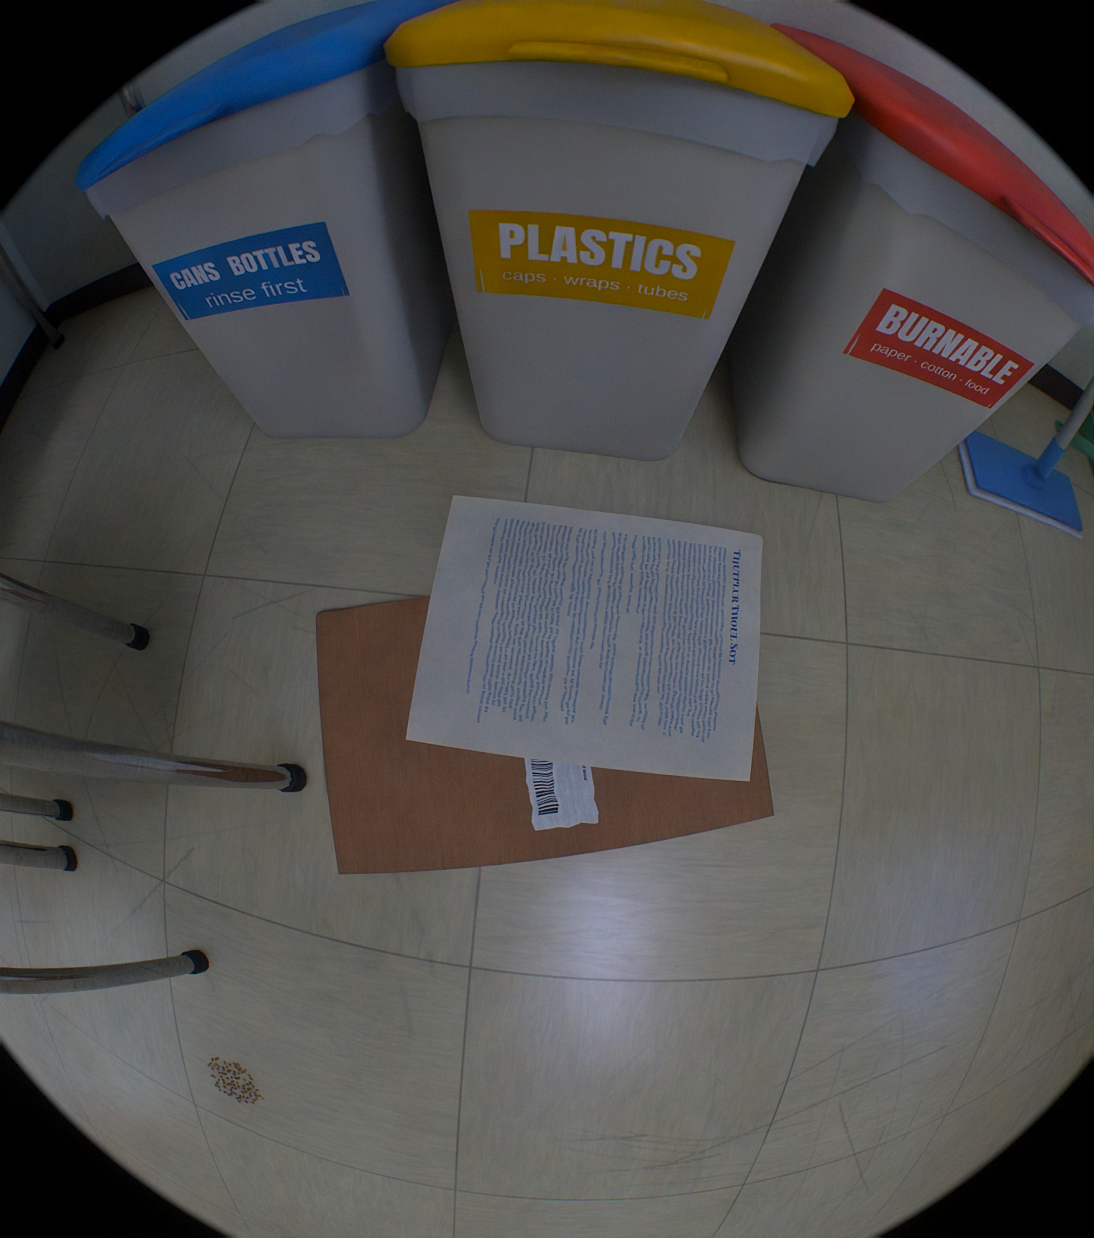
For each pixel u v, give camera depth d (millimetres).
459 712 467
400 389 464
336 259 298
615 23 122
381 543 509
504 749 460
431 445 536
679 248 276
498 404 469
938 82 195
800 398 401
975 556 526
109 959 381
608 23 122
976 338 268
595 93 169
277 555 504
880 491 506
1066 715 478
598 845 442
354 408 481
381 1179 332
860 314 292
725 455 542
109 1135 260
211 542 507
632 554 507
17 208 265
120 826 427
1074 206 229
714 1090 379
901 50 175
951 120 129
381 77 177
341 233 277
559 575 500
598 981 414
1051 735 471
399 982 408
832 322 314
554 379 426
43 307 555
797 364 375
